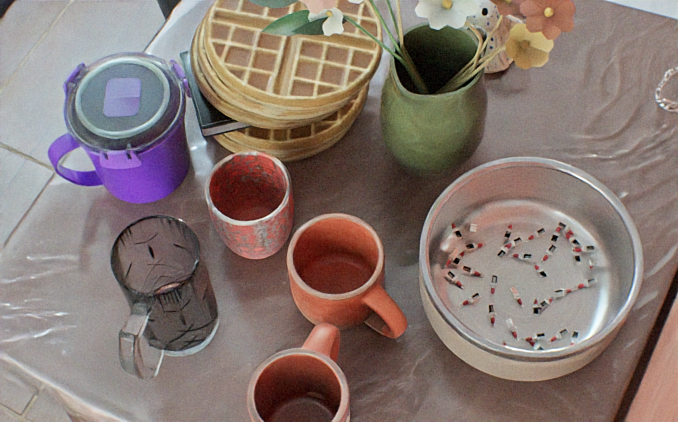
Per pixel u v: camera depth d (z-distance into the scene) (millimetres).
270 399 1008
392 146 1110
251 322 1085
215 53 1075
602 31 1242
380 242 1029
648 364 1054
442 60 1117
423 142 1071
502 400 1039
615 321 980
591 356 1005
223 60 1072
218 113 1138
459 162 1110
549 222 1113
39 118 2149
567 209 1104
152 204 1151
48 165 2097
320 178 1160
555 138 1176
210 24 1093
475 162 1164
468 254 1100
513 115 1191
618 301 1054
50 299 1102
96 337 1081
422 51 1098
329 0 960
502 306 1072
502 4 935
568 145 1171
